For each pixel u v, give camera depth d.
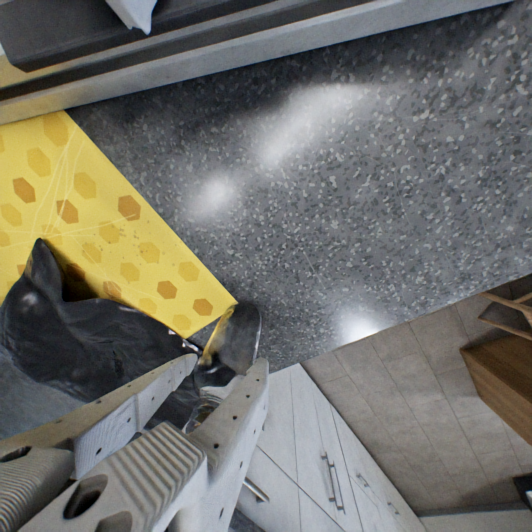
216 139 0.113
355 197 0.116
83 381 0.195
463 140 0.100
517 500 1.671
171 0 0.060
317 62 0.095
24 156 0.131
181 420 0.223
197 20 0.064
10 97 0.104
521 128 0.095
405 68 0.092
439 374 1.254
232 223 0.132
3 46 0.071
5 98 0.104
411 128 0.101
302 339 0.163
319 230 0.126
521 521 1.601
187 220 0.135
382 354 1.248
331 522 0.650
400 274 0.131
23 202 0.145
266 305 0.154
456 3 0.078
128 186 0.130
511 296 1.004
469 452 1.509
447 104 0.095
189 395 0.208
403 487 1.810
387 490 1.409
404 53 0.090
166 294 0.162
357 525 0.786
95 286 0.168
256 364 0.086
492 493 1.677
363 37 0.090
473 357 1.084
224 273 0.148
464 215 0.113
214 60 0.092
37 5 0.065
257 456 0.525
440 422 1.421
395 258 0.127
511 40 0.085
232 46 0.086
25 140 0.127
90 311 0.156
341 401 1.465
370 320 0.148
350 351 1.271
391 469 1.723
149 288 0.161
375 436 1.574
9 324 0.172
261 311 0.157
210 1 0.060
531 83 0.089
